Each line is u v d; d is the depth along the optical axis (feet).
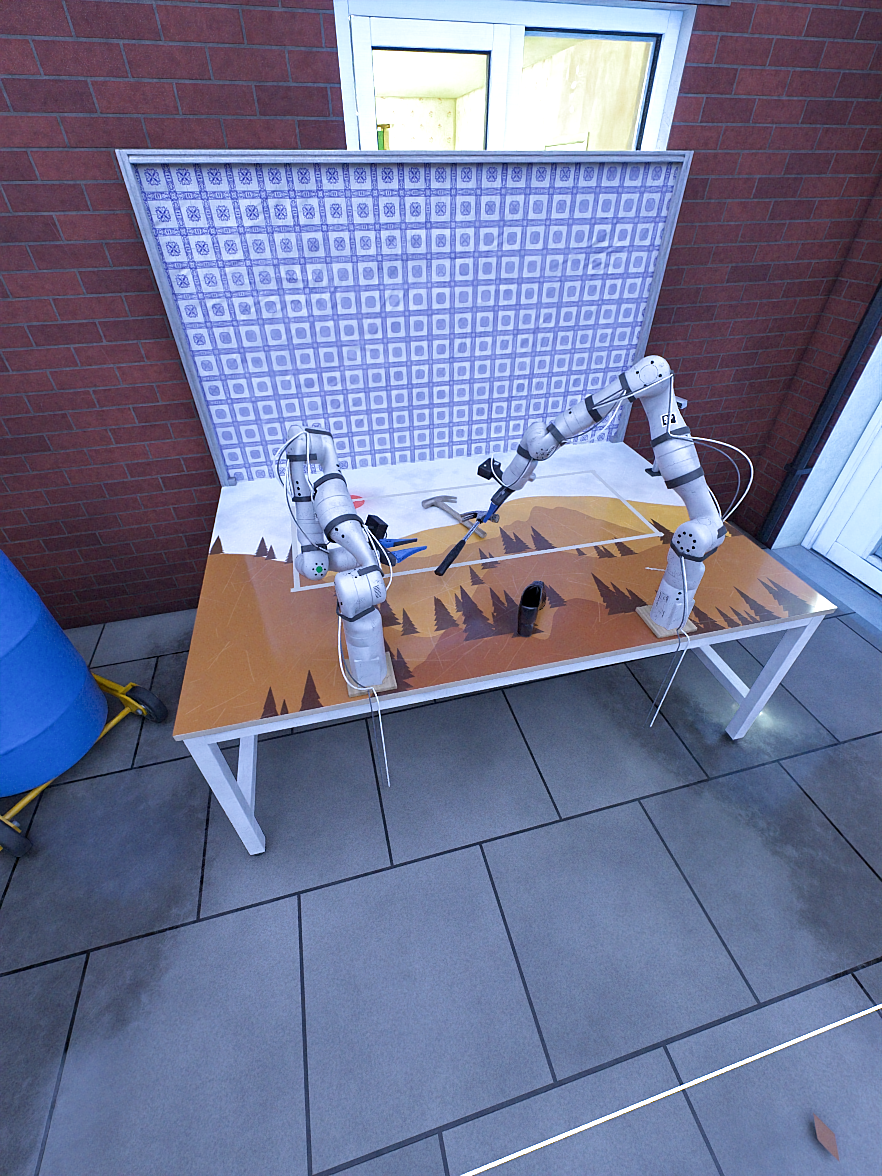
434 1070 4.084
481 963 4.638
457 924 4.882
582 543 5.831
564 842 5.477
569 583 5.259
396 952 4.708
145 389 6.281
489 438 7.558
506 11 5.185
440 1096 3.968
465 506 6.506
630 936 4.796
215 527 6.151
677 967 4.605
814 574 9.142
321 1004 4.415
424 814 5.728
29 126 4.689
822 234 7.238
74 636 8.005
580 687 7.140
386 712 6.826
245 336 5.966
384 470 7.324
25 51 4.413
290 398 6.526
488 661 4.418
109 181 5.050
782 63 5.855
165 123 4.899
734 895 5.063
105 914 4.968
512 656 4.462
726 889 5.106
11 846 5.109
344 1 4.862
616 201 5.995
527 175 5.630
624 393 4.006
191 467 7.024
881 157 6.784
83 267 5.409
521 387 7.173
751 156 6.378
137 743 6.475
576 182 5.780
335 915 4.948
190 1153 3.744
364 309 6.083
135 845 5.482
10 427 6.166
